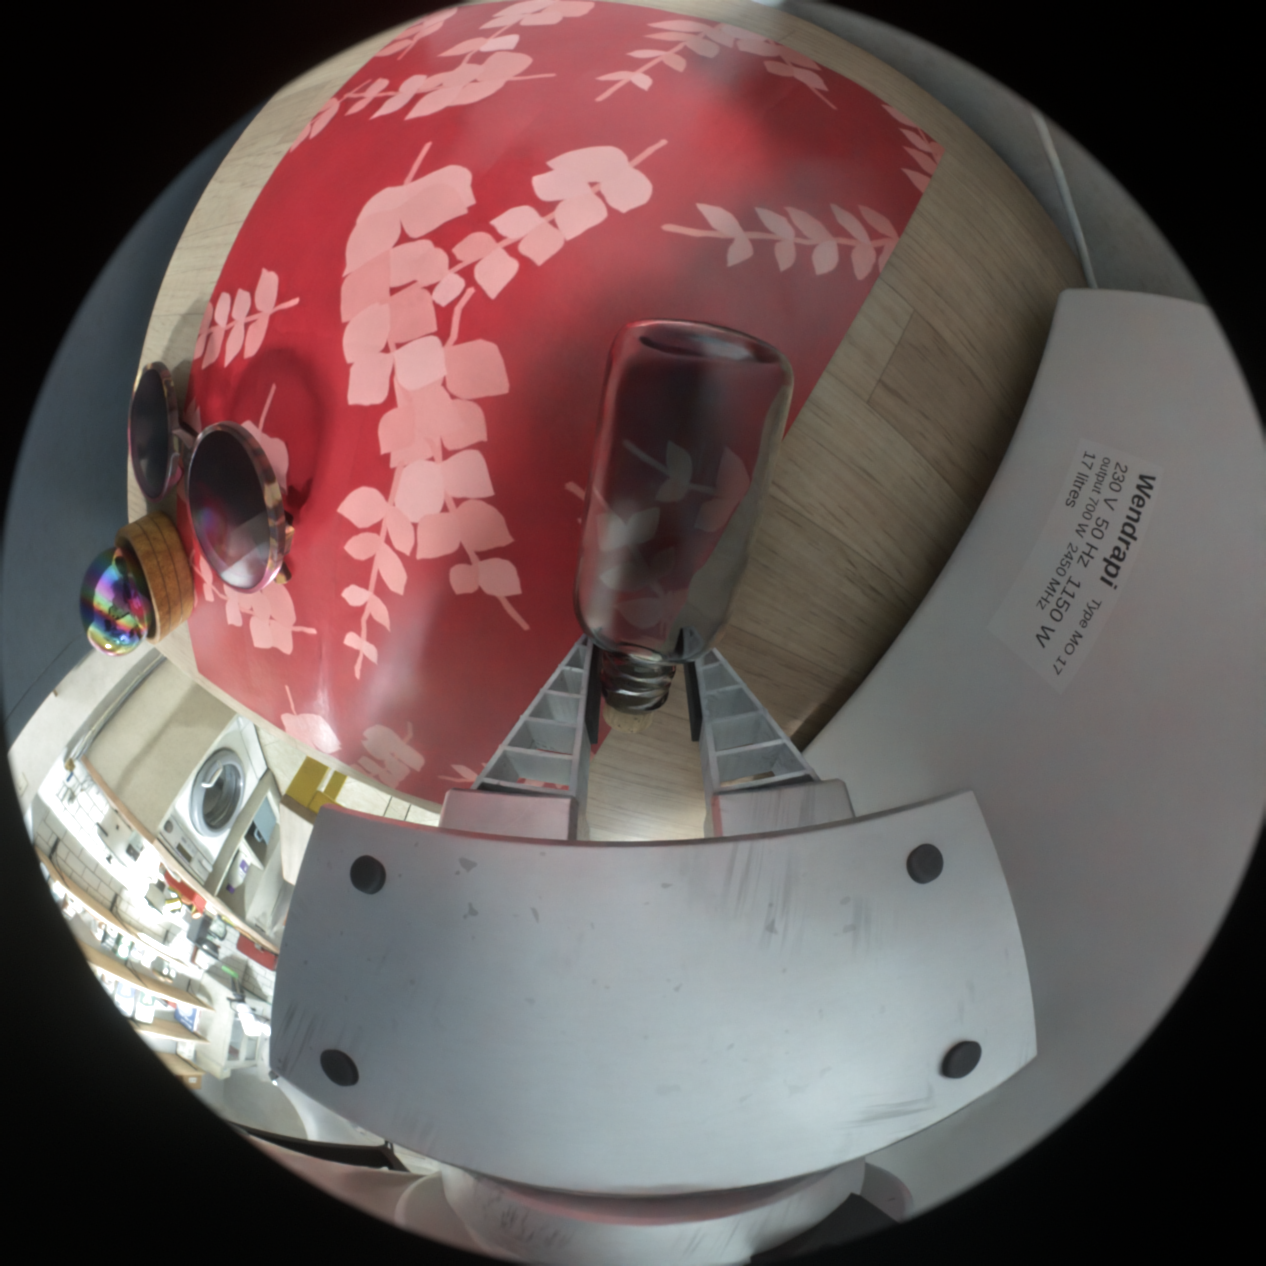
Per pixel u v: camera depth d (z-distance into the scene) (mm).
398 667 125
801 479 106
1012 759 64
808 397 94
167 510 79
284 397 75
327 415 82
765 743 85
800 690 145
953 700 88
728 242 69
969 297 70
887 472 105
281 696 131
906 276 71
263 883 1179
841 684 146
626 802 172
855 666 142
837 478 106
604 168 54
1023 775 59
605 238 67
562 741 96
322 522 98
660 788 168
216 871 785
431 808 172
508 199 57
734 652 134
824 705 151
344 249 54
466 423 89
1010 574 79
